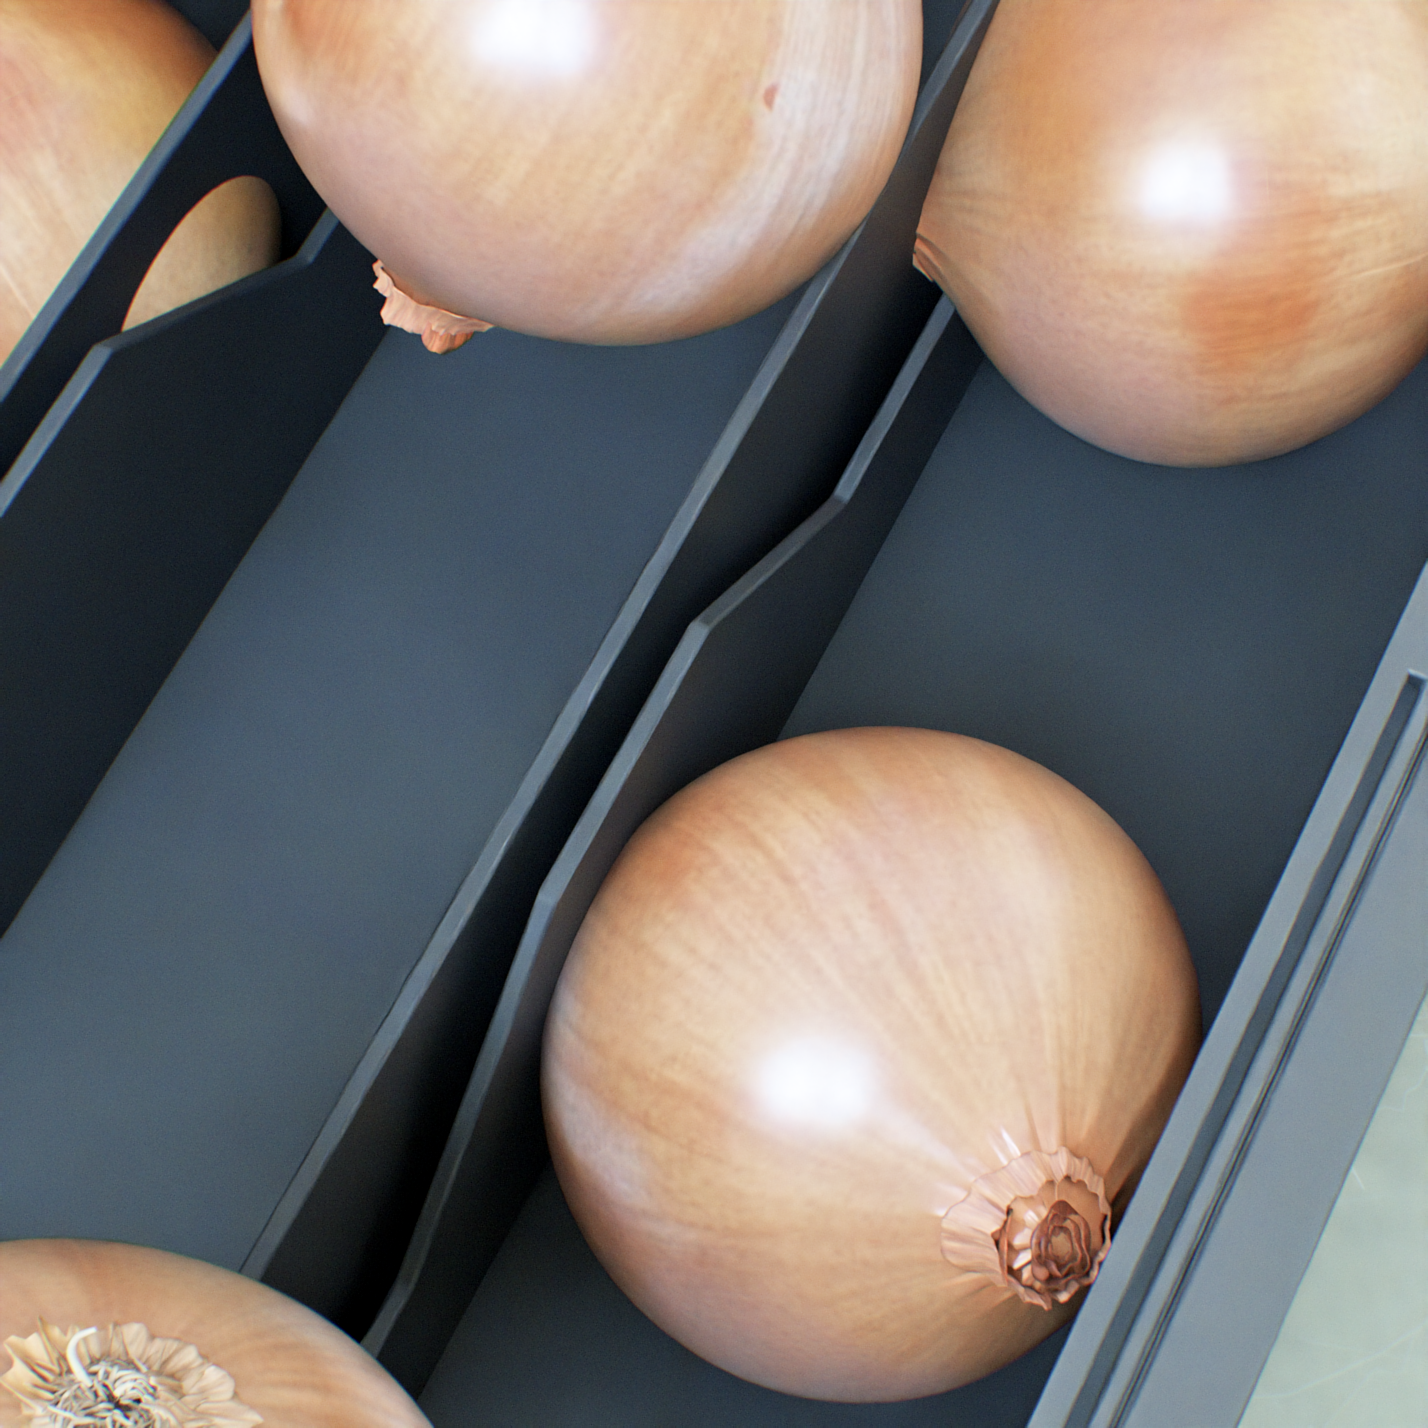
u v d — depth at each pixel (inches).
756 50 12.48
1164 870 15.77
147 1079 15.32
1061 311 14.49
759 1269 12.65
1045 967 12.62
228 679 16.20
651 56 12.32
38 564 14.05
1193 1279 11.92
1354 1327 15.16
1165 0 14.04
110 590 14.97
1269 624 16.34
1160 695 16.17
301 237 16.08
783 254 13.21
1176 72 13.94
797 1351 12.95
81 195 14.22
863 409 15.93
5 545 13.63
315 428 16.64
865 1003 12.38
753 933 12.55
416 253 13.10
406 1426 10.01
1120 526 16.58
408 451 16.76
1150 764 16.01
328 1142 12.28
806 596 15.04
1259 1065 12.26
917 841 12.71
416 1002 12.52
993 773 13.20
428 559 16.49
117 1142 15.19
